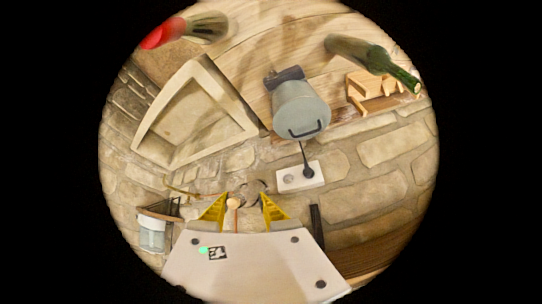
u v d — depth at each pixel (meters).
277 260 0.051
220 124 0.752
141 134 0.502
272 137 0.546
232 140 0.643
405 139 0.291
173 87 0.339
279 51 0.278
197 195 0.597
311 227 0.344
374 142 0.362
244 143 0.711
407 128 0.299
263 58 0.296
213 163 0.732
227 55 0.275
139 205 0.551
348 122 0.421
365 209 0.279
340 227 0.301
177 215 0.630
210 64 0.353
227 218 0.478
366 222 0.262
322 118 0.282
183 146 0.905
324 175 0.408
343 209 0.315
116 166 0.451
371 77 0.307
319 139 0.492
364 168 0.357
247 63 0.306
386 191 0.267
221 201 0.136
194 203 0.649
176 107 0.665
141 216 0.424
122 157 0.519
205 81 0.352
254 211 0.448
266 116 0.497
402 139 0.299
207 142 0.716
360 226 0.263
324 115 0.276
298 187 0.373
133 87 0.621
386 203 0.249
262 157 0.582
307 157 0.490
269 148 0.589
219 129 0.724
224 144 0.667
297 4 0.146
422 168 0.207
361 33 0.184
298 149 0.516
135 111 0.673
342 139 0.454
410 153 0.271
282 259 0.052
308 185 0.363
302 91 0.264
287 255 0.055
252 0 0.135
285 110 0.265
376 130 0.392
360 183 0.330
